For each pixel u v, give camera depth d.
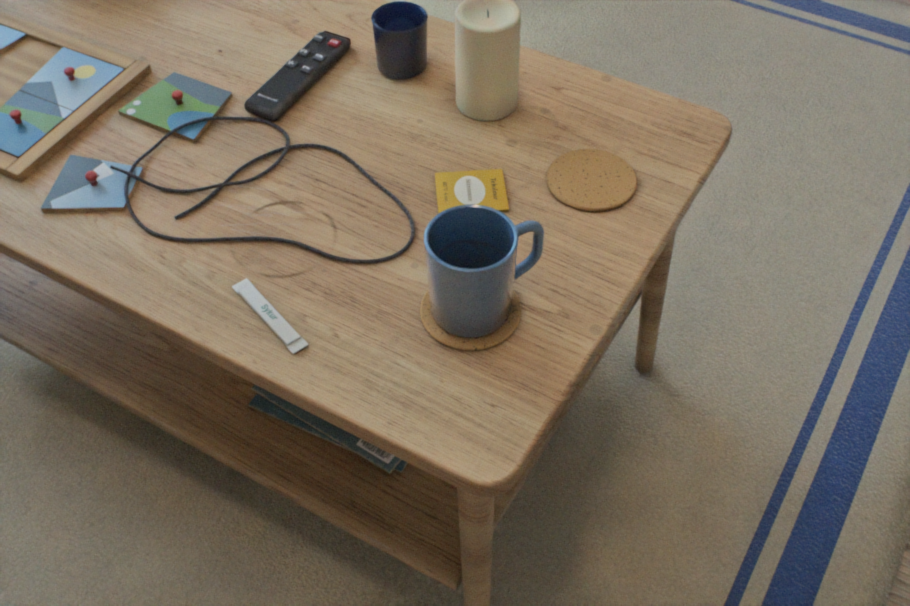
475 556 1.027
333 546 1.299
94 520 1.325
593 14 2.052
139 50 1.250
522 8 2.068
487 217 0.924
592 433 1.405
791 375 1.464
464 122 1.151
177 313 0.974
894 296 1.559
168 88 1.189
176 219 1.056
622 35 2.004
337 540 1.304
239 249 1.027
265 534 1.311
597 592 1.254
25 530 1.316
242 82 1.204
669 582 1.261
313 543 1.302
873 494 1.336
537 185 1.083
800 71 1.926
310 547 1.298
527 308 0.973
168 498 1.346
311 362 0.934
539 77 1.203
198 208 1.067
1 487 1.358
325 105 1.174
